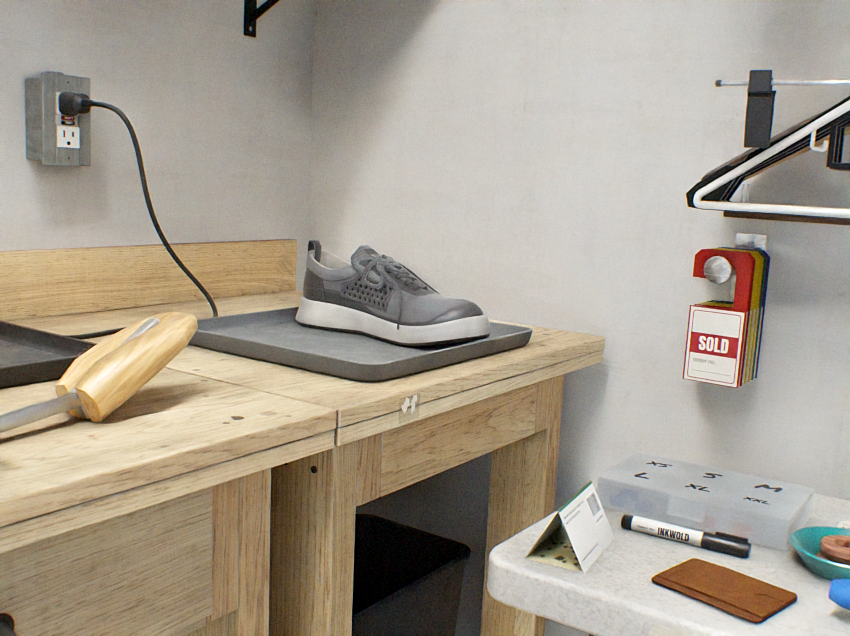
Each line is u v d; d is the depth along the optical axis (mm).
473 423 1086
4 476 598
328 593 904
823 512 1068
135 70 1303
